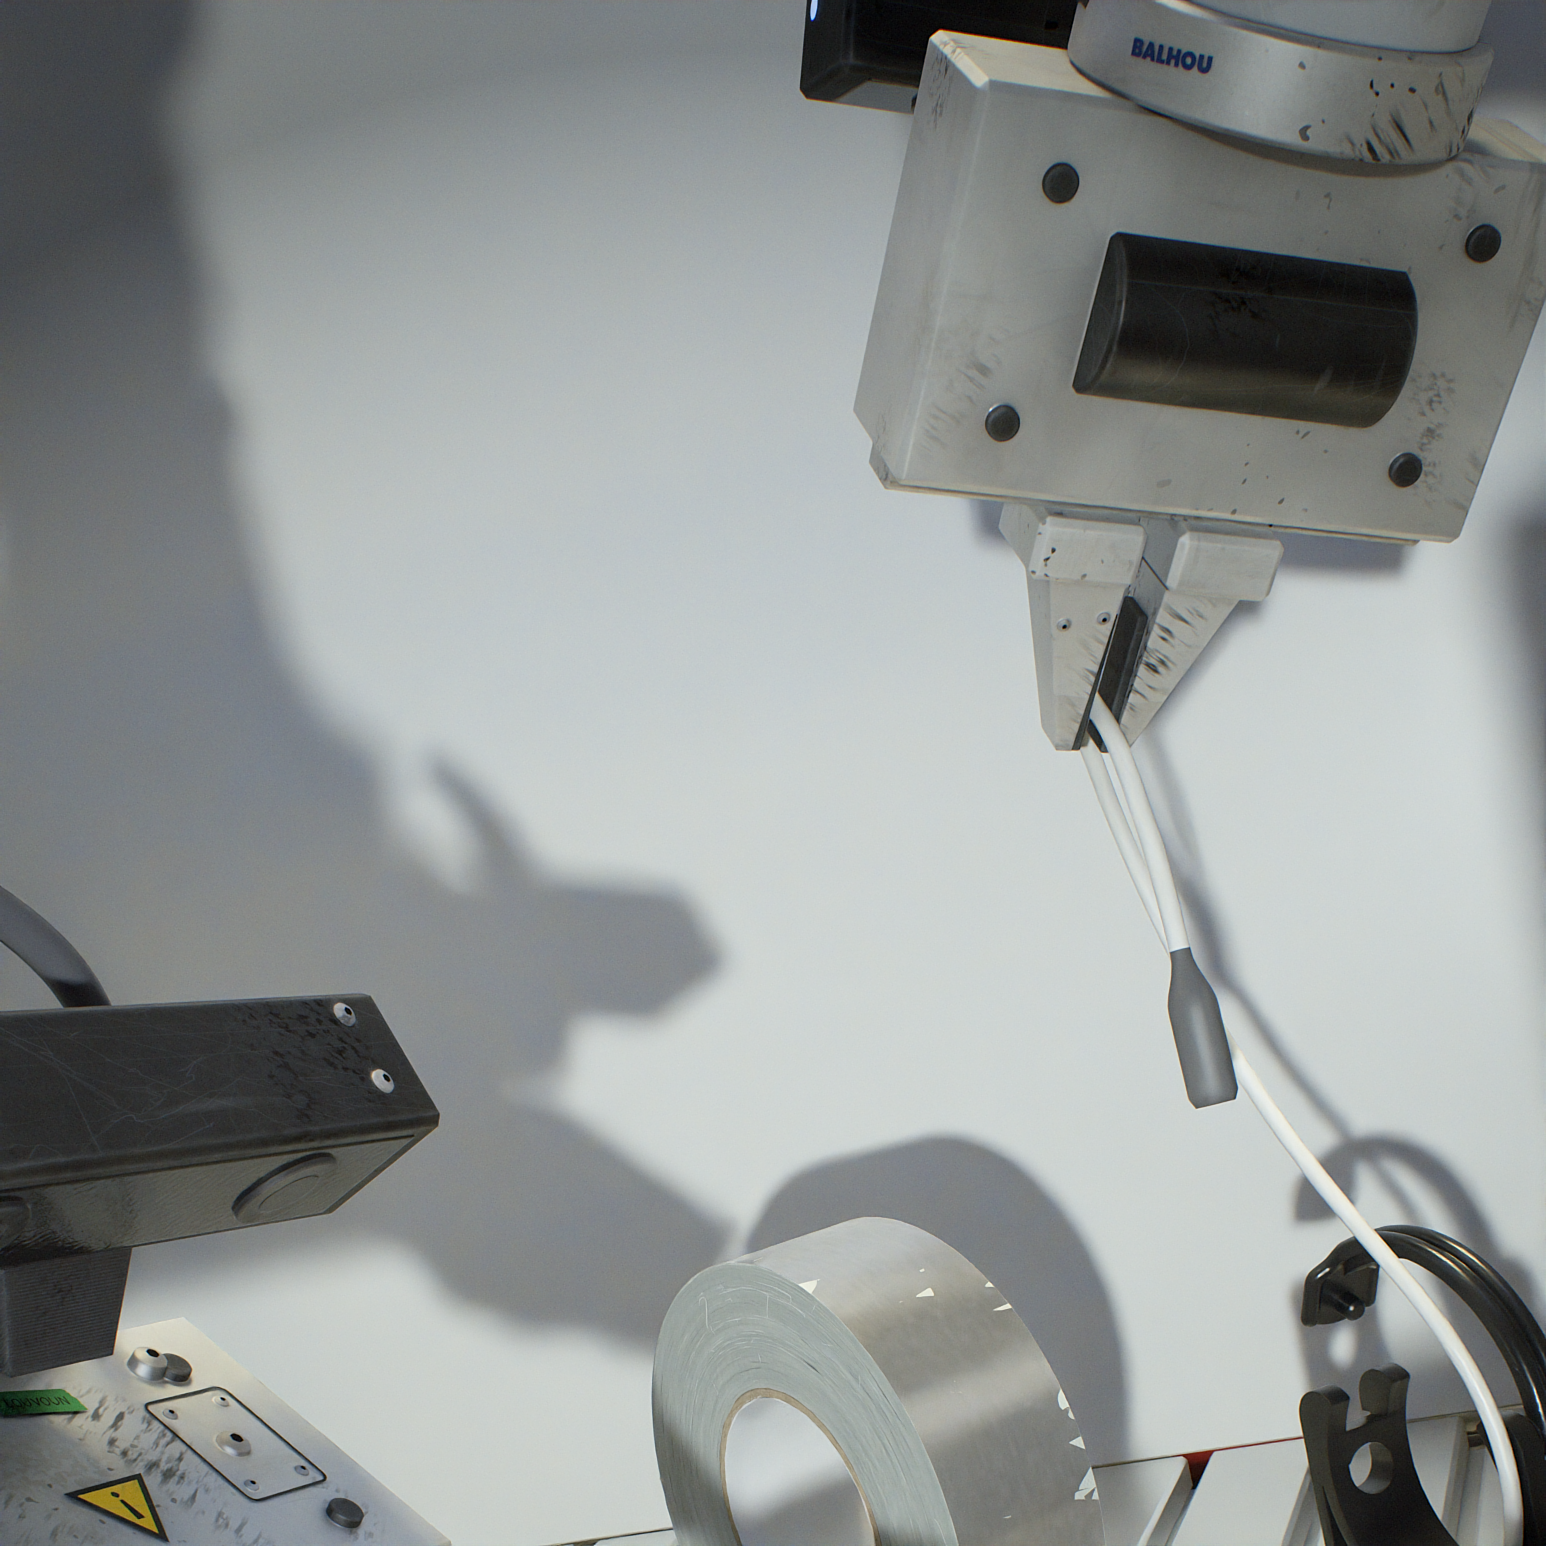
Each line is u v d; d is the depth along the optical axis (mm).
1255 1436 850
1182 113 415
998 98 416
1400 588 769
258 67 833
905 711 823
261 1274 948
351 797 889
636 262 812
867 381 469
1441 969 794
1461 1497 783
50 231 869
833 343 801
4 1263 361
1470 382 463
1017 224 429
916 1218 866
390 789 883
